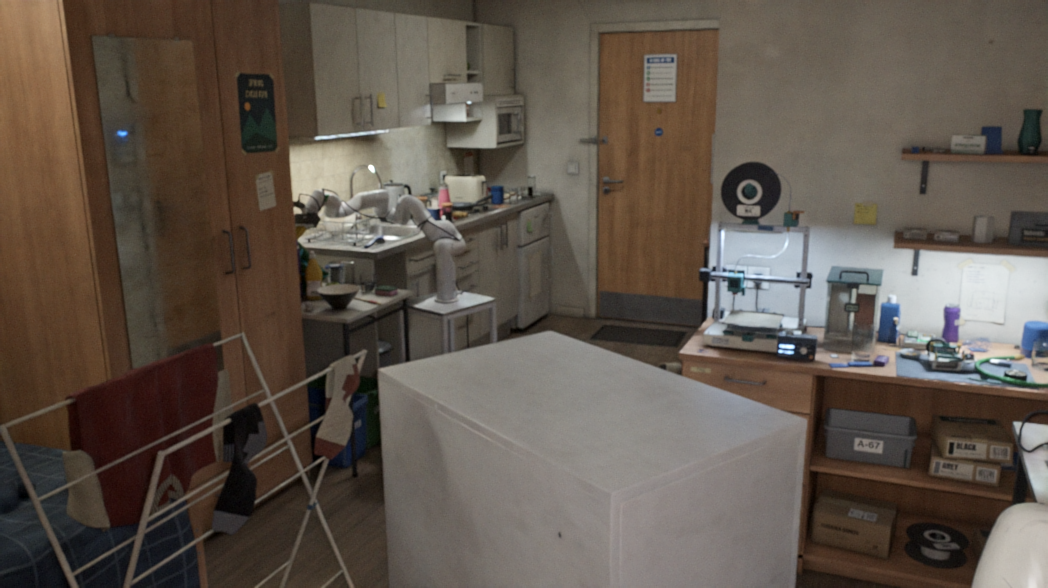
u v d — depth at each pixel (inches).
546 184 251.85
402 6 213.85
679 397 86.95
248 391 136.79
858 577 121.08
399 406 93.80
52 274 112.18
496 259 221.97
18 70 106.49
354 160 199.89
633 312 250.10
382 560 127.30
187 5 118.76
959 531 122.08
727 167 133.81
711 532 75.37
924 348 120.13
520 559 78.91
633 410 83.68
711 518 75.01
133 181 112.67
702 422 80.55
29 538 88.62
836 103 125.74
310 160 185.02
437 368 96.63
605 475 70.00
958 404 127.00
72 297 111.67
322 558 128.03
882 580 119.84
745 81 129.98
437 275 170.56
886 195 125.86
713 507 74.89
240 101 129.72
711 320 136.85
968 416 126.83
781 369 115.84
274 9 134.93
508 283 230.20
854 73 123.94
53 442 119.56
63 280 111.63
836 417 126.70
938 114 120.93
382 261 183.09
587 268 252.66
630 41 233.31
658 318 247.54
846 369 113.17
